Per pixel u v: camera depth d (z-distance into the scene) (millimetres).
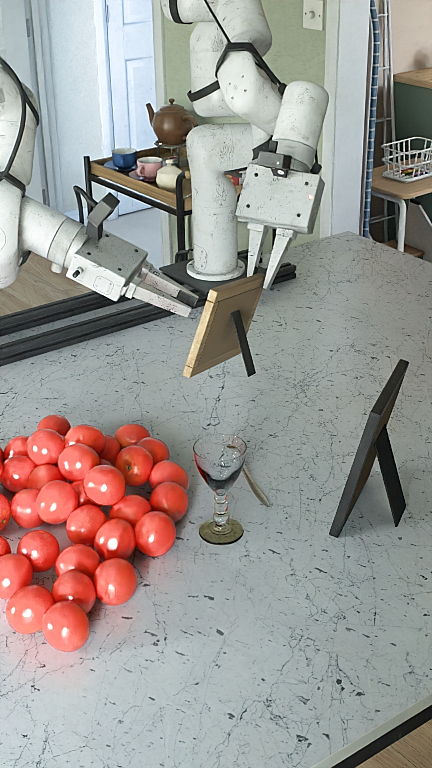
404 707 1165
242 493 1550
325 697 1180
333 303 2175
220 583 1364
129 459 1518
